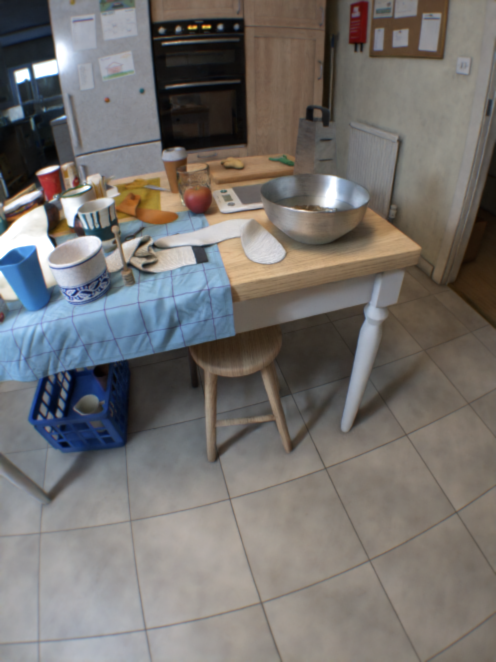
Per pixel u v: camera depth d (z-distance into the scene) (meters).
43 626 0.525
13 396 1.148
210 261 0.599
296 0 1.760
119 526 0.807
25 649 0.464
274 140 2.336
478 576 0.670
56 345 0.476
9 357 0.448
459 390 1.237
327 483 0.960
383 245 0.656
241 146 2.293
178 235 0.658
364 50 1.937
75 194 0.660
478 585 0.649
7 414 1.072
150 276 0.560
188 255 0.609
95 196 0.746
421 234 1.921
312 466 1.010
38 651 0.470
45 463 0.936
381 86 1.900
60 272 0.445
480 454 0.998
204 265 0.588
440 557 0.736
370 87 2.010
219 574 0.725
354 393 0.958
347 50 2.120
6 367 0.460
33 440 1.001
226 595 0.678
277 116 2.233
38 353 0.470
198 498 0.910
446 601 0.630
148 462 0.996
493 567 0.682
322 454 1.045
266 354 0.821
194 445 1.063
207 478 0.967
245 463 1.017
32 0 2.548
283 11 1.787
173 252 0.617
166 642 0.559
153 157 2.014
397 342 1.473
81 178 1.904
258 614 0.640
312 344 1.469
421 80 1.559
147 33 1.546
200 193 0.728
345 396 1.241
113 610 0.604
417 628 0.583
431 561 0.730
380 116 2.006
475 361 1.360
